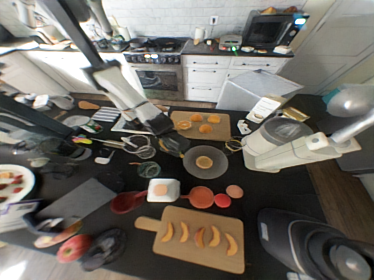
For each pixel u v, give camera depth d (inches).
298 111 20.97
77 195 14.73
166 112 30.52
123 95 11.92
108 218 17.61
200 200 15.97
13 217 15.70
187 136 24.90
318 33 55.02
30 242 16.29
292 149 13.43
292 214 14.20
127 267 14.58
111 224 17.17
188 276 13.98
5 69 62.72
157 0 52.49
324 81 75.47
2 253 41.20
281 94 37.08
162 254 15.15
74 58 64.87
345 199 47.17
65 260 13.29
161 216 17.53
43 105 31.64
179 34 63.11
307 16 41.47
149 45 56.93
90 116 30.69
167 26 60.65
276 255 12.80
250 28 46.65
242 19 54.17
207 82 66.99
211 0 50.13
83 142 25.02
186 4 52.32
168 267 14.47
